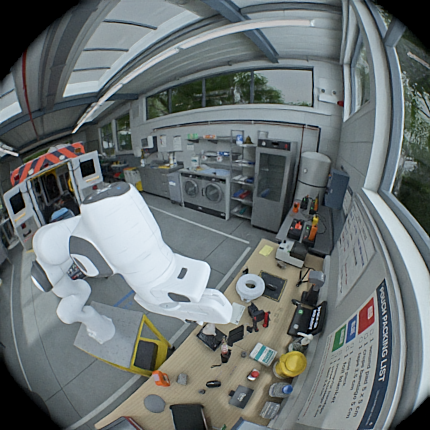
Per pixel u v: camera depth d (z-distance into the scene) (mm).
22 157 3507
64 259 257
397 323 157
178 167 3927
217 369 538
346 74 1245
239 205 3605
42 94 823
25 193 1760
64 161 2677
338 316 506
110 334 628
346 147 1443
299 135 2391
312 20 465
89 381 626
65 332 984
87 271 178
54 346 735
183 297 195
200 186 3315
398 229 361
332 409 141
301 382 409
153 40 1153
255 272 1077
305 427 147
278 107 2289
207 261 2338
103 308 784
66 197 4668
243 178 2994
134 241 167
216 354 606
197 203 3588
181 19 843
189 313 258
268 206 2707
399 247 283
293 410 286
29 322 737
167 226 3129
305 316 732
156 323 1450
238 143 2589
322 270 1053
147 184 4438
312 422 147
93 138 6823
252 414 332
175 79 2806
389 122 480
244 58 2049
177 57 1871
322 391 248
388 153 552
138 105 3901
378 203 554
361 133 840
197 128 3347
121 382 777
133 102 3963
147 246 182
